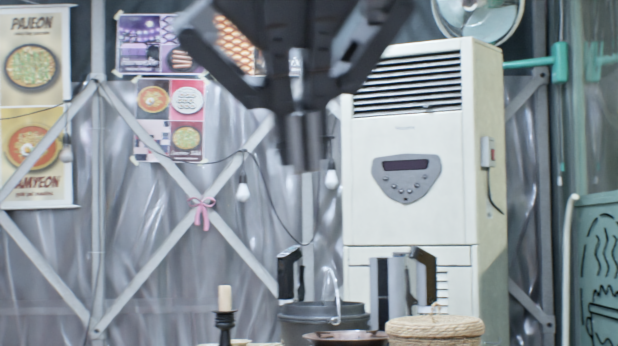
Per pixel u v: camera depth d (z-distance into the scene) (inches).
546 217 191.76
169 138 196.04
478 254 166.27
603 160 191.60
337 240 249.70
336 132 251.30
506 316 176.21
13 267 249.43
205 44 20.52
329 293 230.35
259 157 250.95
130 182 250.63
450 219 168.39
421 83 173.27
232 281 249.14
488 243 170.34
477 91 168.99
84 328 248.51
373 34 21.28
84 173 250.78
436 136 170.27
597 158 191.63
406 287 144.93
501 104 178.58
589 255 171.39
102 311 190.84
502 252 175.87
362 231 176.16
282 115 21.83
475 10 181.14
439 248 169.10
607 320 161.56
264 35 20.51
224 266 249.36
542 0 194.24
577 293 178.38
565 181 186.97
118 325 248.54
